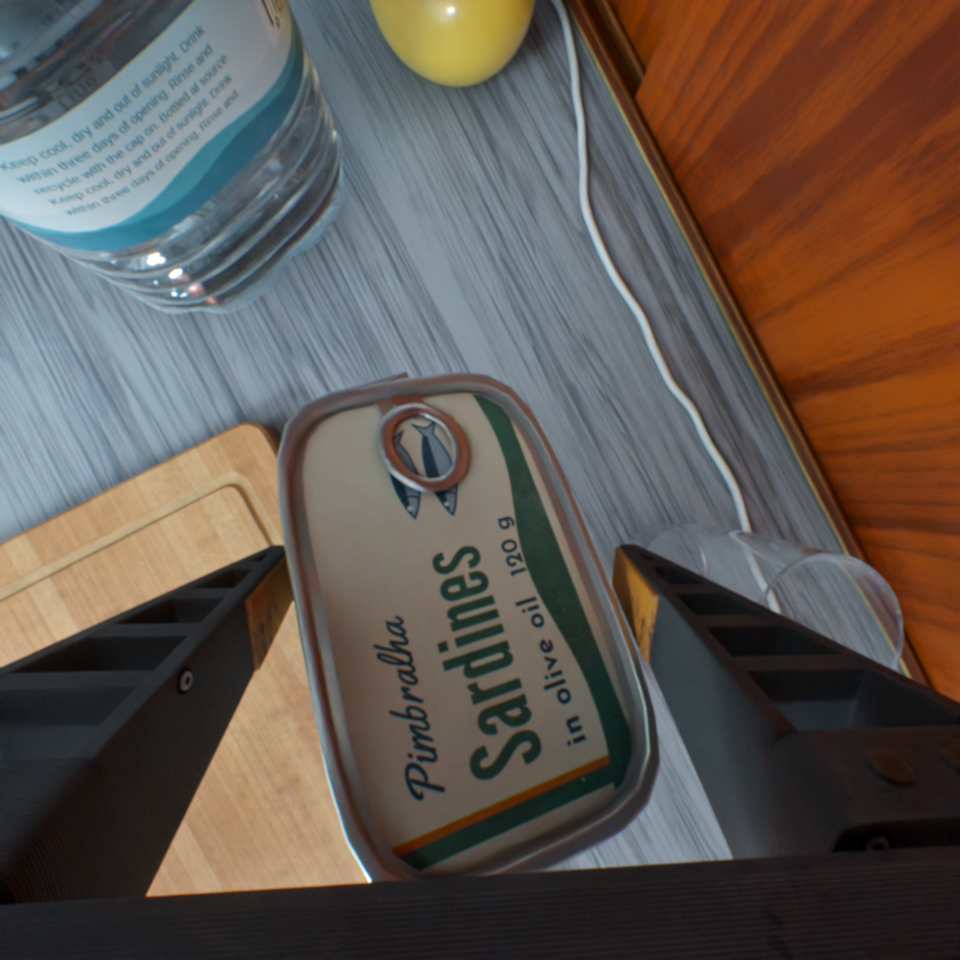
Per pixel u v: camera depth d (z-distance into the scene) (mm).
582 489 336
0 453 307
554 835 95
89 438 311
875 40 192
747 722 71
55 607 286
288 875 292
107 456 312
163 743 70
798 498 348
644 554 123
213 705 84
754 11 230
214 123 206
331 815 295
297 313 324
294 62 226
